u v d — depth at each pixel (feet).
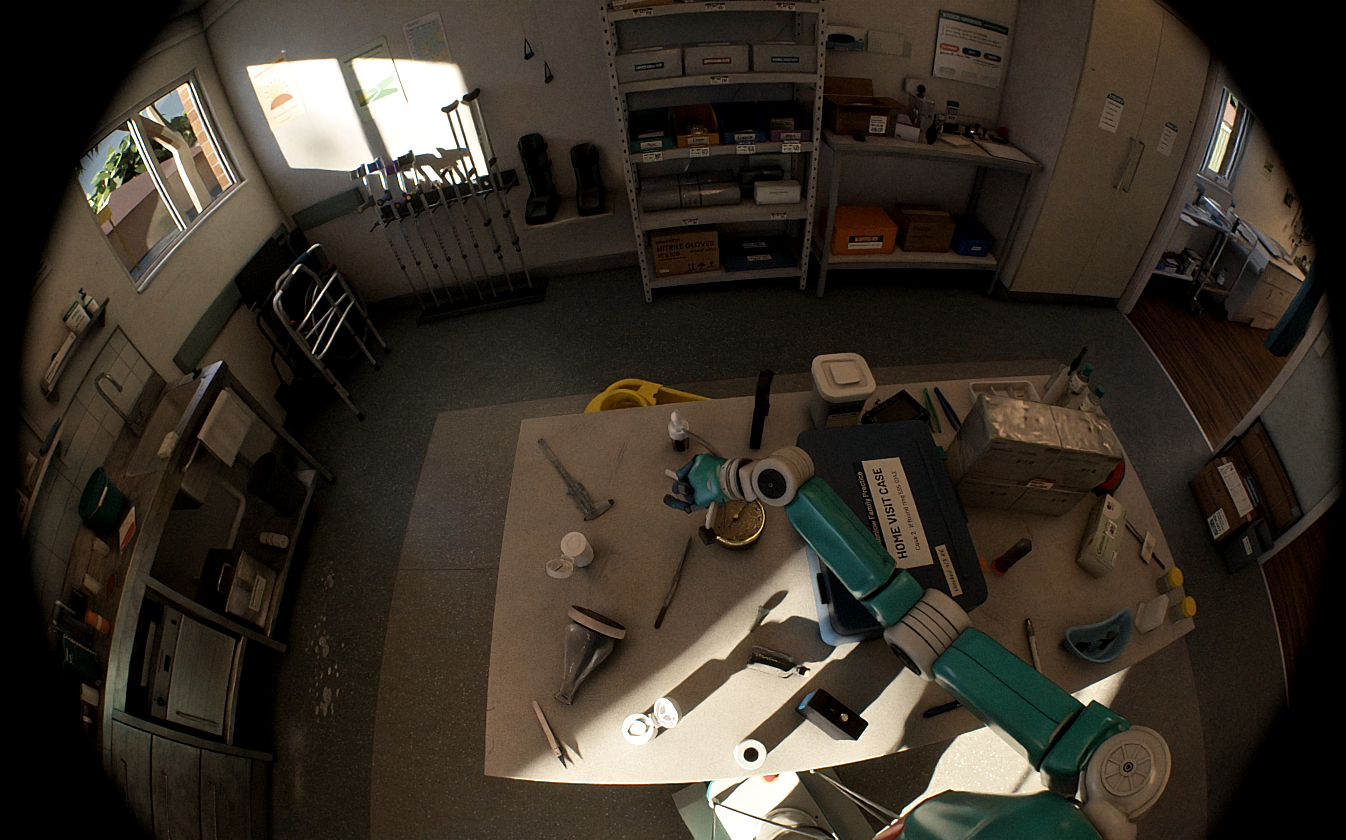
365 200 7.024
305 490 5.918
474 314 8.698
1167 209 5.232
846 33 5.152
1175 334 7.048
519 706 2.258
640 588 2.623
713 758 2.049
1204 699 3.066
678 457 3.124
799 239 8.562
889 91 6.092
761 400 2.806
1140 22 2.495
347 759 4.076
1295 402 2.903
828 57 5.700
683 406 3.375
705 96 6.331
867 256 7.423
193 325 4.813
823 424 3.023
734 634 2.423
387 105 5.638
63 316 1.988
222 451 4.051
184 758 2.428
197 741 2.745
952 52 5.263
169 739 2.334
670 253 7.577
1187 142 3.830
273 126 5.189
